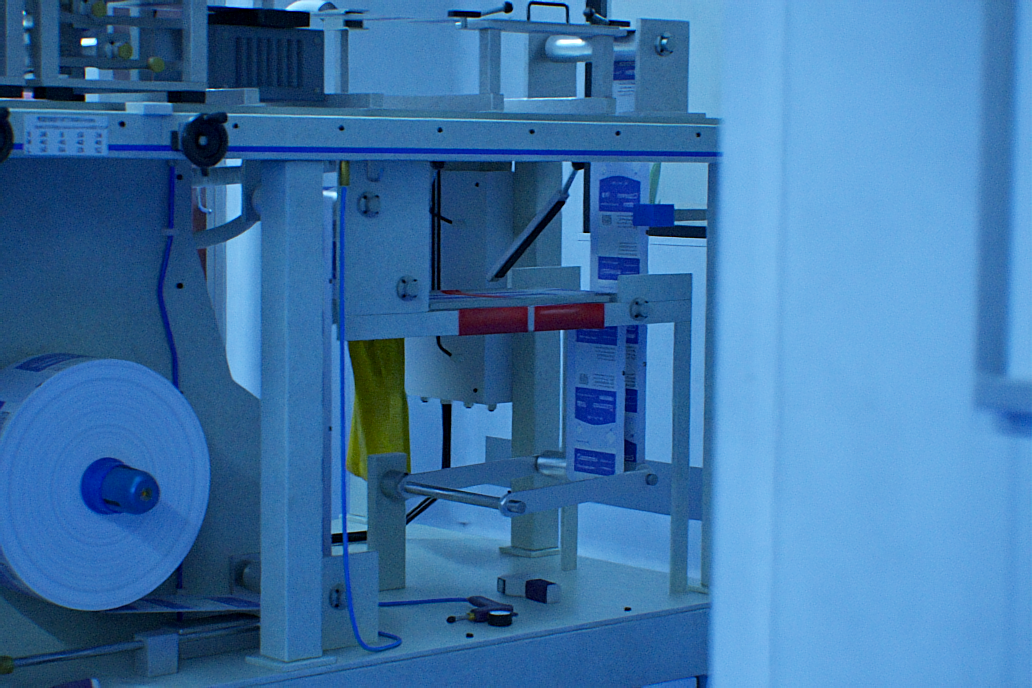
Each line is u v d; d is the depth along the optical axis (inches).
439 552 208.75
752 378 54.15
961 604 49.91
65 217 163.88
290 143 156.87
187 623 165.39
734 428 54.65
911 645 50.99
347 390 276.46
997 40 47.68
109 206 166.16
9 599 163.09
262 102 173.17
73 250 164.49
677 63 186.15
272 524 161.05
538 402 206.27
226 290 269.46
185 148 147.73
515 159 170.14
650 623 182.72
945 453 50.04
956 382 49.72
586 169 270.15
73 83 148.57
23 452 152.84
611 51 179.71
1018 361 47.90
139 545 159.21
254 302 266.90
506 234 206.60
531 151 171.04
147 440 159.05
